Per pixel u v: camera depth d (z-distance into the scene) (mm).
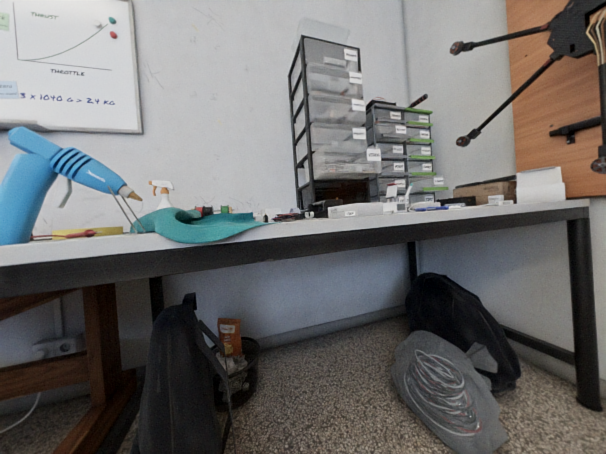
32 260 249
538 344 822
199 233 292
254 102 1168
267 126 1188
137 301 995
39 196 270
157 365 397
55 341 874
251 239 333
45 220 902
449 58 1184
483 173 1059
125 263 282
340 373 946
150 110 1021
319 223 372
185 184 1062
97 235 414
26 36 881
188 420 402
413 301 1067
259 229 337
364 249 1363
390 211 609
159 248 292
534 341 833
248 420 754
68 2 923
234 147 1134
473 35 1058
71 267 264
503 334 797
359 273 1350
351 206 482
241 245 332
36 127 866
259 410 791
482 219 522
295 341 1215
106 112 958
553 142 789
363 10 1384
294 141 1121
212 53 1107
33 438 747
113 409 760
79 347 911
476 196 898
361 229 406
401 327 1283
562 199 670
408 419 715
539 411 710
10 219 252
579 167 733
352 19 1359
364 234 407
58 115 908
